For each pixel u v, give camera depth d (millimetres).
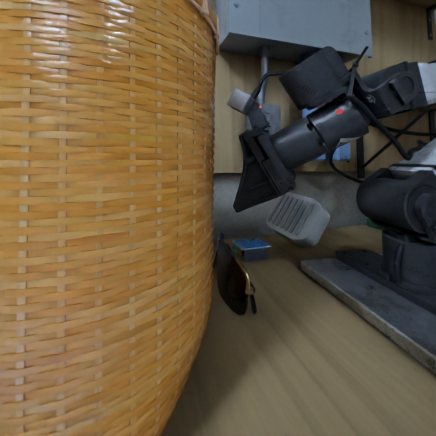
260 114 323
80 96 122
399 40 729
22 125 114
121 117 131
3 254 111
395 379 190
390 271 298
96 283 120
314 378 191
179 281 152
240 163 545
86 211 120
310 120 287
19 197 112
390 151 687
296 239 384
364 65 679
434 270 268
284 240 506
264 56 522
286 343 226
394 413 165
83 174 121
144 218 136
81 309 117
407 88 268
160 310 140
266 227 574
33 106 116
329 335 237
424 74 281
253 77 570
